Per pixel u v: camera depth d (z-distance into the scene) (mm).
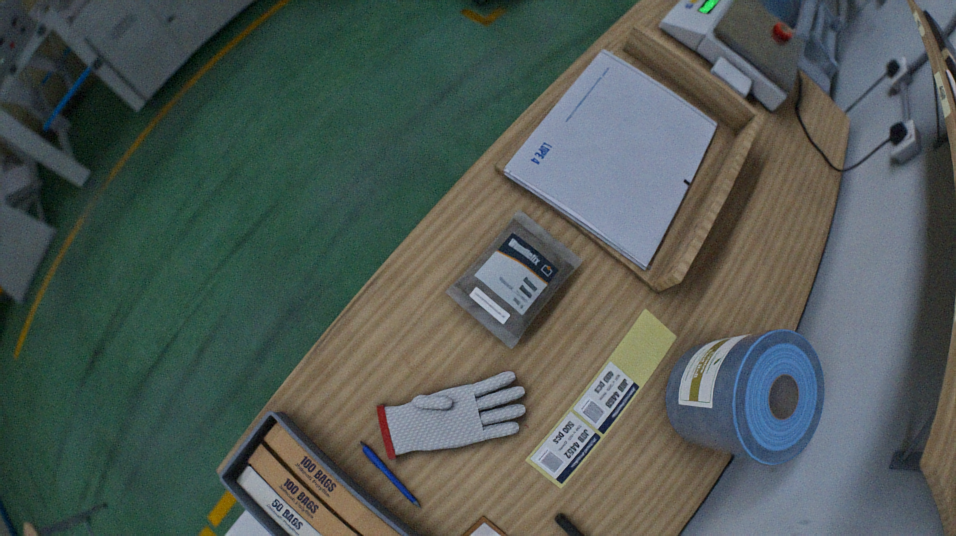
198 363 1493
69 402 1411
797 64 682
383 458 588
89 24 1119
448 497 572
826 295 621
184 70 1930
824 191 708
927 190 389
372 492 573
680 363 604
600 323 640
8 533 923
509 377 602
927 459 106
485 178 705
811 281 654
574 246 673
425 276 661
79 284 1583
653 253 648
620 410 602
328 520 533
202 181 1715
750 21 711
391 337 637
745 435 402
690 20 762
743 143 629
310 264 1602
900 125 463
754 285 654
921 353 297
